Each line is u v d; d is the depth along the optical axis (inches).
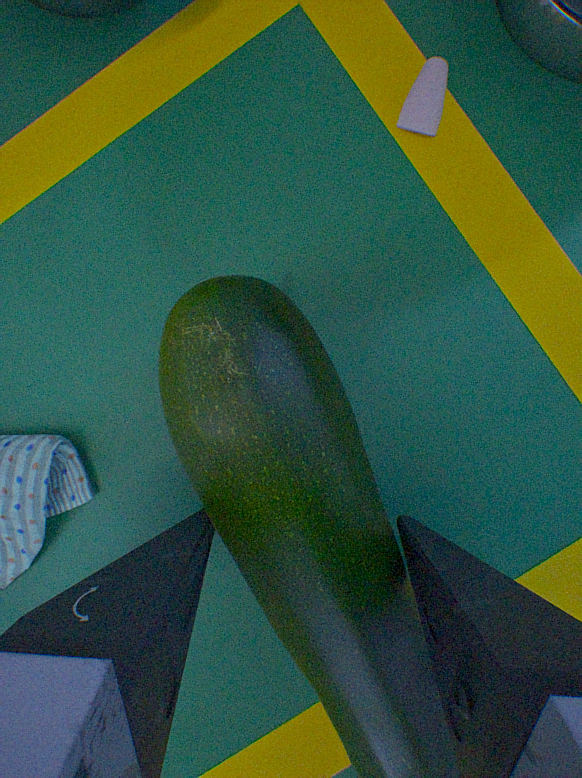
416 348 4.89
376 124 4.93
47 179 5.23
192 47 5.09
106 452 5.17
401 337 4.91
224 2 5.06
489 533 4.83
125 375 5.16
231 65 5.06
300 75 5.00
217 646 5.07
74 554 5.20
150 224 5.13
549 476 4.78
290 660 5.00
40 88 5.24
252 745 5.02
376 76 4.92
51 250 5.23
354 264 4.95
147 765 2.32
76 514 5.20
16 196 5.26
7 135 5.27
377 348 4.93
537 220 4.78
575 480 4.76
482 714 2.30
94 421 5.18
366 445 4.93
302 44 5.00
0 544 4.88
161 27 5.12
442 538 3.73
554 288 4.77
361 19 4.93
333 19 4.96
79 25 5.20
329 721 4.96
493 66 4.83
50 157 5.22
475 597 2.80
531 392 4.80
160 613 2.55
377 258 4.93
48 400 5.23
